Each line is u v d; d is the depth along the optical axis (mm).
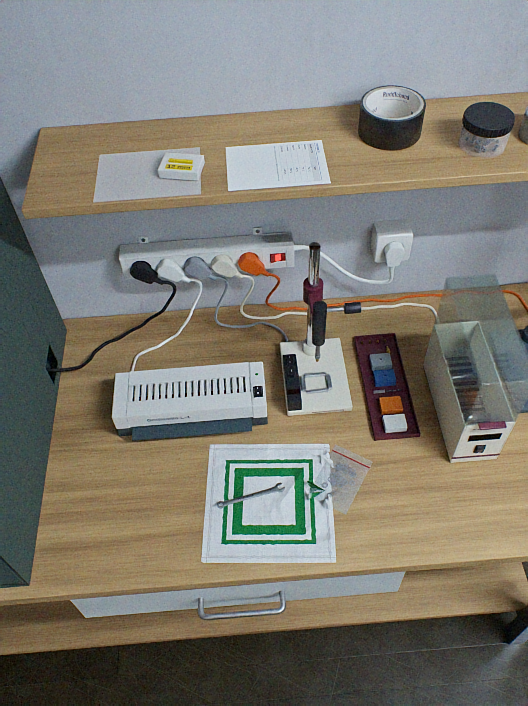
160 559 1080
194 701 1631
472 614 1592
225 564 1070
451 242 1320
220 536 1099
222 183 946
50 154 1004
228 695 1637
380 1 933
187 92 1022
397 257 1257
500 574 1636
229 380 1207
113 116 1046
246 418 1205
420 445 1191
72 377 1314
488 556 1062
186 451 1202
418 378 1282
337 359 1295
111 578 1063
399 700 1616
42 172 978
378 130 958
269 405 1256
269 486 1152
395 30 968
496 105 953
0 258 1044
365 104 967
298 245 1272
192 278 1280
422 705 1607
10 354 1054
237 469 1174
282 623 1584
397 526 1099
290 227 1258
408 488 1140
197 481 1164
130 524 1119
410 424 1217
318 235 1280
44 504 1148
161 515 1127
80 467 1189
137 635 1580
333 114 1042
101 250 1270
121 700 1639
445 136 995
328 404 1231
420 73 1025
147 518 1124
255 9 930
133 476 1174
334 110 1048
